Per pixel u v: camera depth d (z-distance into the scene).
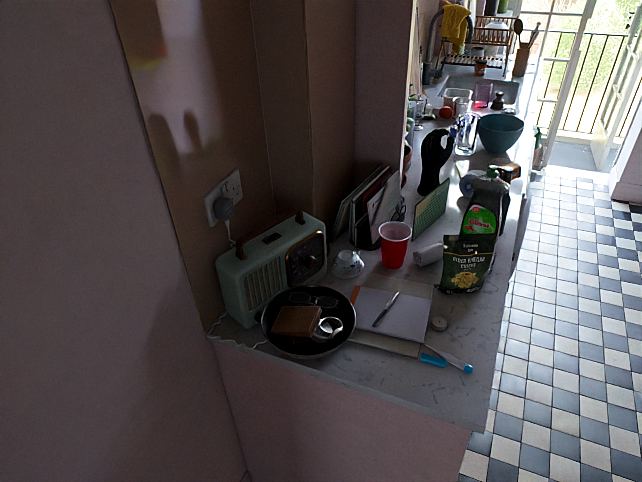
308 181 1.299
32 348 0.728
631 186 3.119
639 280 2.565
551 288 2.541
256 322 1.189
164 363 1.066
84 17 0.687
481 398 1.016
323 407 1.208
